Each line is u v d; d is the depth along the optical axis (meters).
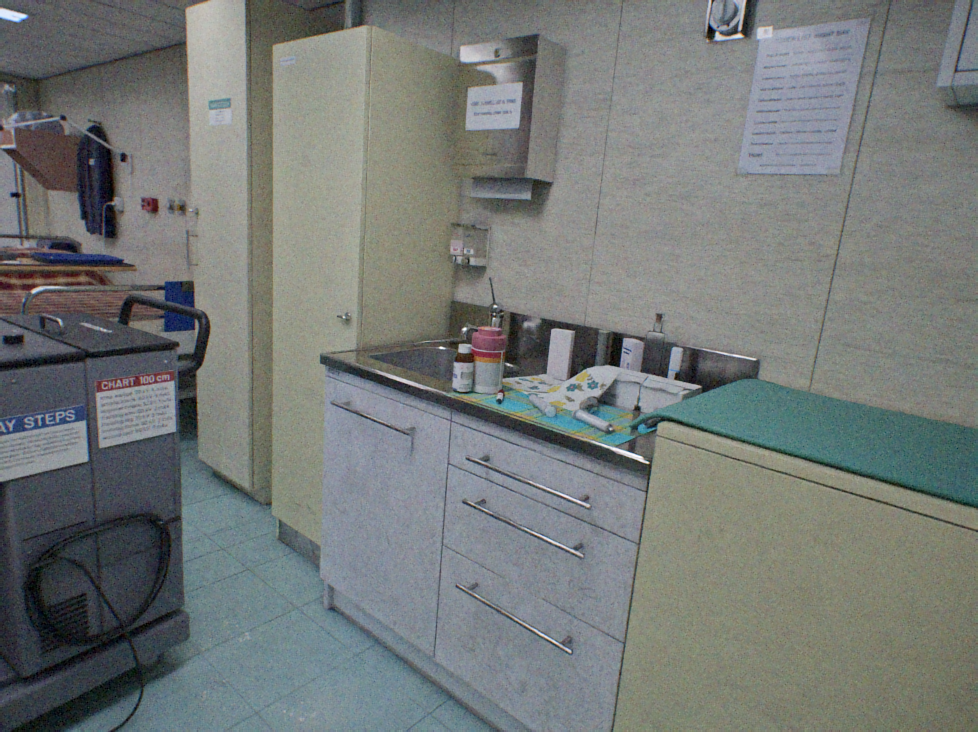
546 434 1.237
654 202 1.587
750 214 1.439
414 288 1.942
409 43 1.738
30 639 1.293
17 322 1.477
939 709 0.856
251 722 1.470
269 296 2.369
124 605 1.445
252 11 2.107
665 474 1.080
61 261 2.801
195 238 2.518
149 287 2.754
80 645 1.348
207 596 1.924
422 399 1.484
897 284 1.270
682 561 1.078
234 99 2.200
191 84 2.387
